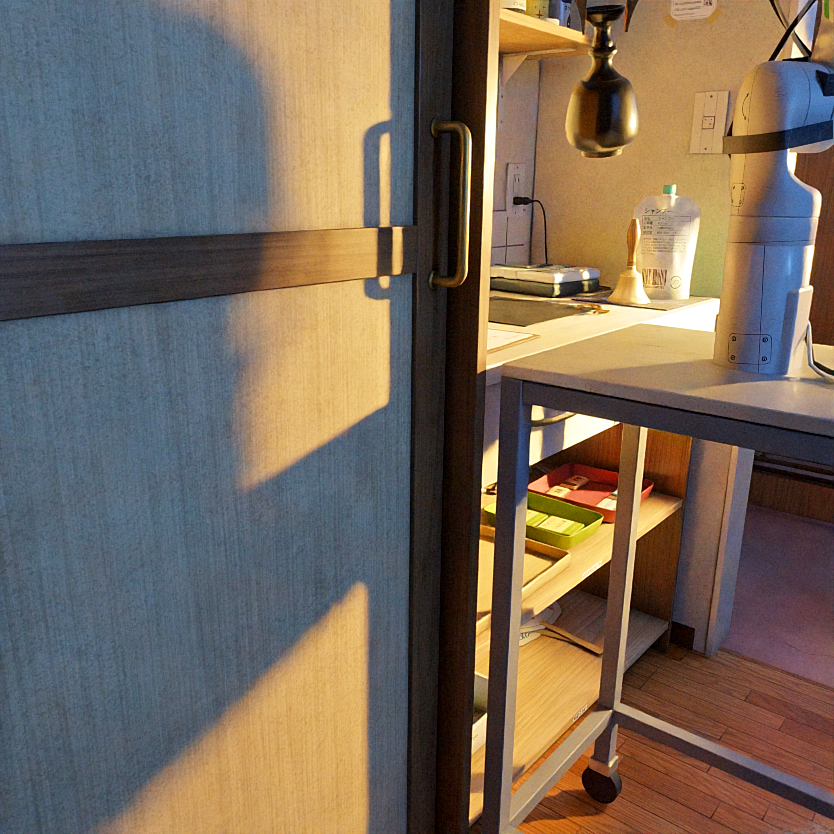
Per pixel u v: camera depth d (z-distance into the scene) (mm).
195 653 740
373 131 789
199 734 763
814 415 742
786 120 824
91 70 563
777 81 824
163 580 696
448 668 1054
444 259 904
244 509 753
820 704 1741
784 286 879
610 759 1424
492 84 840
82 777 671
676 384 851
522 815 1171
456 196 886
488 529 1580
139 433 650
